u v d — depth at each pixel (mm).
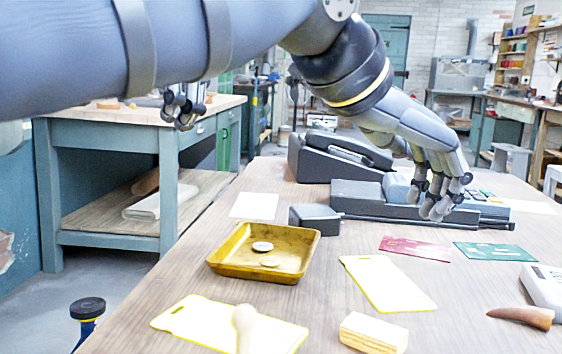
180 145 2375
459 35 8444
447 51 8519
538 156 4234
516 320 446
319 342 389
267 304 444
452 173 421
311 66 351
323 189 864
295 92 4150
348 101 358
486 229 697
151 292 456
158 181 3290
